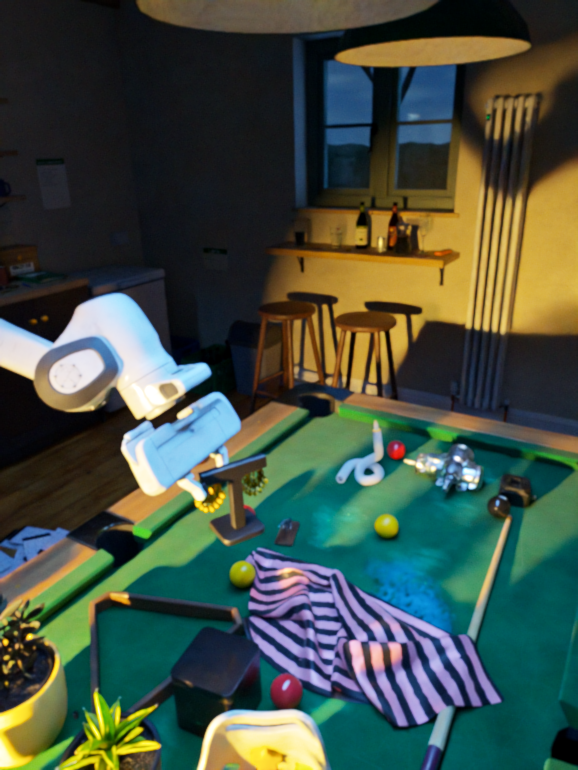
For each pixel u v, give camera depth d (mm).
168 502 1329
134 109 4042
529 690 896
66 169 3767
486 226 2954
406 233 3108
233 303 4163
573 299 2985
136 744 694
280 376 4137
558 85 2710
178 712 836
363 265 3534
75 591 1086
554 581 1116
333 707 877
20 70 3390
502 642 983
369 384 3780
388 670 918
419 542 1235
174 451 815
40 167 3606
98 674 919
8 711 750
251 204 3805
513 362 3255
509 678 916
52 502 2839
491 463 1532
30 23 3390
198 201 4021
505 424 1653
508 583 1114
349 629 973
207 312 4321
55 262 3821
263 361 3829
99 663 963
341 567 1168
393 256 3123
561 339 3081
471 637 969
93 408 888
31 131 3516
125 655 977
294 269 3800
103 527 1243
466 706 873
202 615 1046
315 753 683
